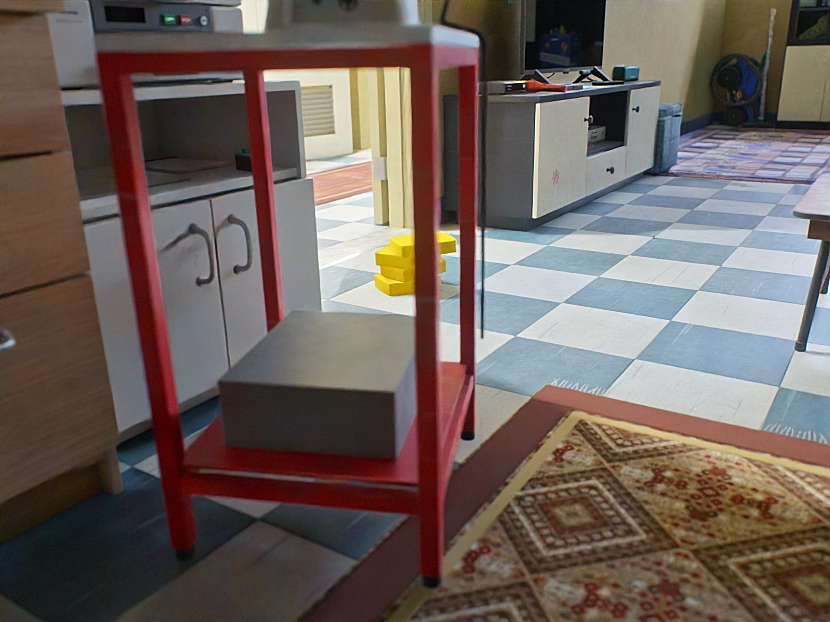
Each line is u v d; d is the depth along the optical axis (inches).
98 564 40.36
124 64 31.63
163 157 71.59
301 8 34.93
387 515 44.12
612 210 129.09
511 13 130.87
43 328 40.21
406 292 85.59
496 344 70.02
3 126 36.71
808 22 255.42
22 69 37.05
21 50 36.86
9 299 38.36
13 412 39.53
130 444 53.07
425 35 28.94
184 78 53.56
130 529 43.34
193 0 53.70
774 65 265.39
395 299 83.83
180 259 52.26
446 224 121.12
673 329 72.81
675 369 63.59
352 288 88.23
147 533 42.94
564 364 65.14
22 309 39.04
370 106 115.36
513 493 45.74
